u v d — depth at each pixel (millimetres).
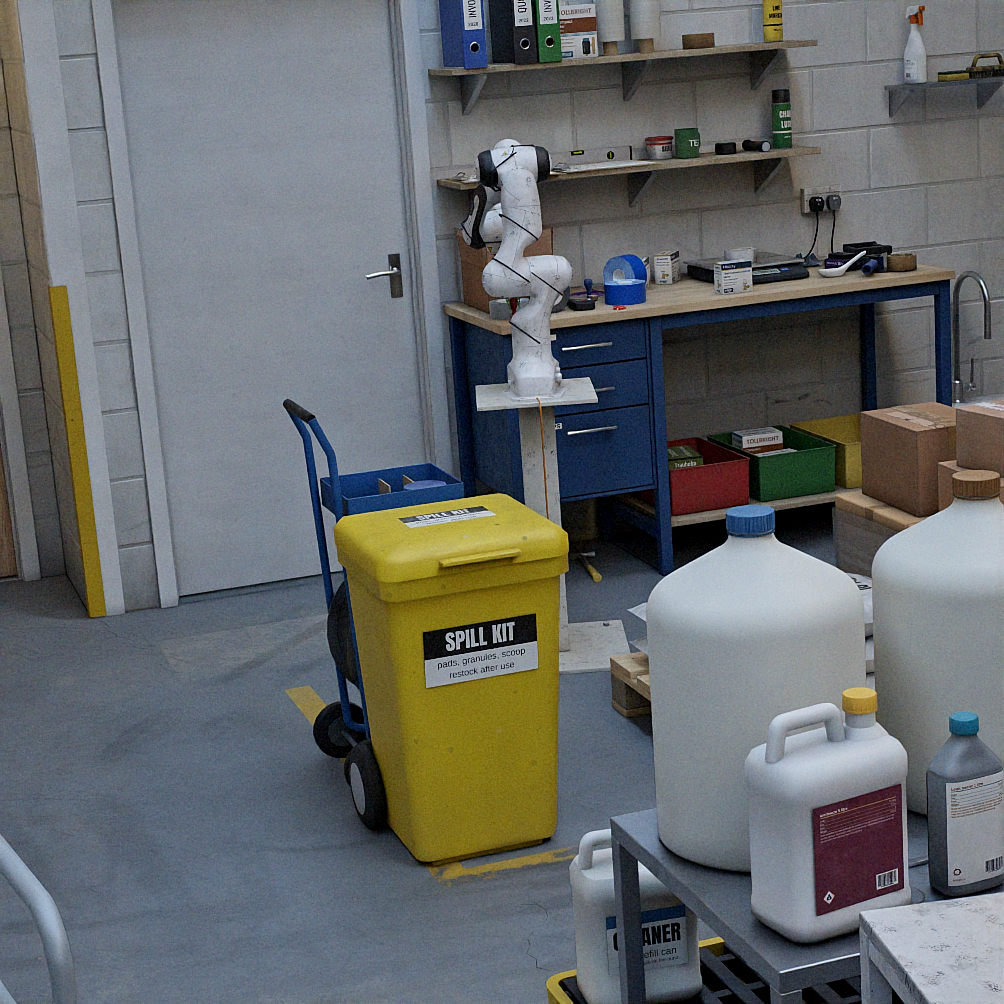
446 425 6976
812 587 2730
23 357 7086
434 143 6777
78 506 6624
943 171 7429
